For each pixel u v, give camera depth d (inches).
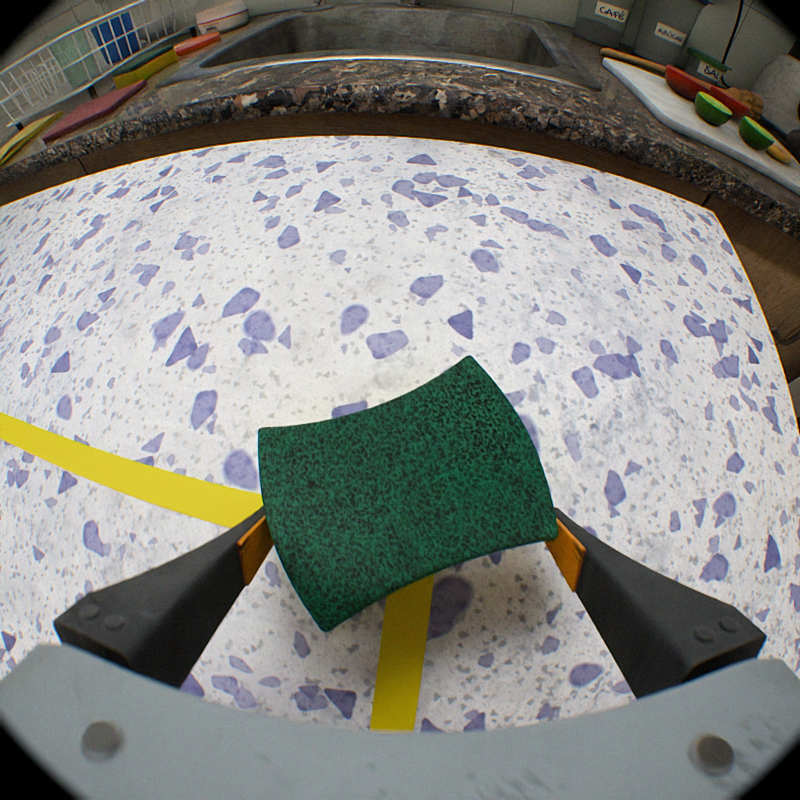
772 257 12.24
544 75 10.51
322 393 6.14
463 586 4.91
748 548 4.85
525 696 4.12
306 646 4.46
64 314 6.97
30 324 6.89
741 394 6.26
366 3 19.24
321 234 7.73
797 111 12.17
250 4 19.15
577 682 4.16
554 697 4.08
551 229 7.99
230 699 3.97
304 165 9.02
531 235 7.85
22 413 5.78
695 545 4.99
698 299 7.34
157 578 2.62
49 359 6.40
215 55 13.33
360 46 20.72
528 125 9.98
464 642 4.54
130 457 5.55
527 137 11.72
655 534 5.13
